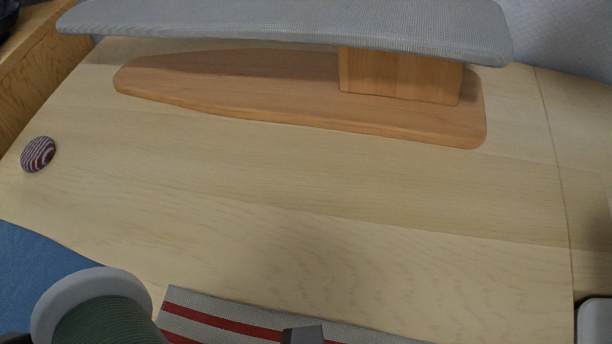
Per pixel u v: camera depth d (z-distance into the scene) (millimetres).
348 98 384
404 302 265
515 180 326
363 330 253
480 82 394
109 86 457
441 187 327
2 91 407
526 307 252
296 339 59
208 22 322
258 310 266
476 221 303
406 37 289
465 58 284
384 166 345
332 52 438
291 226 312
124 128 401
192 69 436
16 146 401
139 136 390
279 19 313
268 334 255
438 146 357
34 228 319
